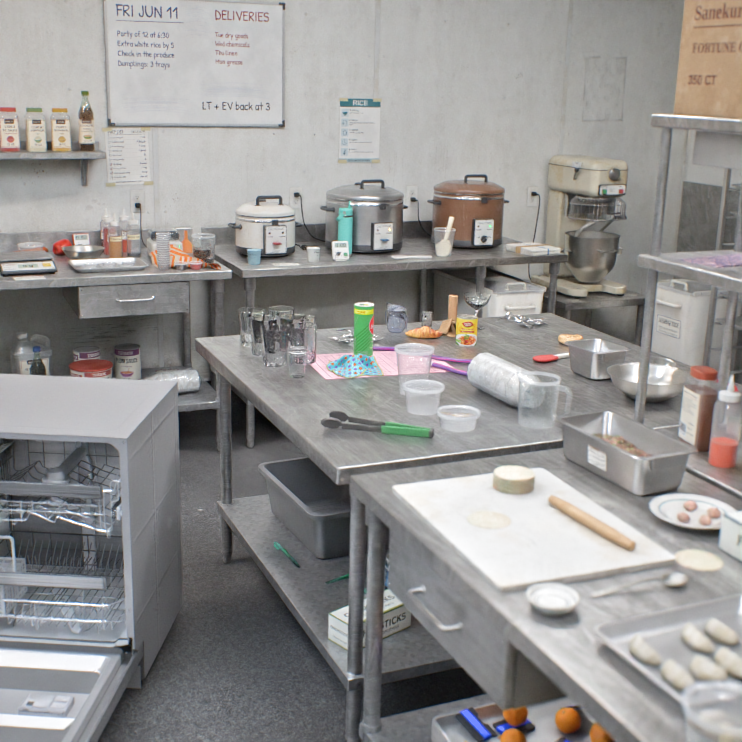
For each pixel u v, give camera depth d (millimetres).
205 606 3661
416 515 2202
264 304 5850
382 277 6094
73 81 5163
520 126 6199
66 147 5076
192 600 3701
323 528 3434
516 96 6139
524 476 2303
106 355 5572
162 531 3291
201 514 4427
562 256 5628
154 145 5391
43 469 3473
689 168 6700
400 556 2212
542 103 6218
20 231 5242
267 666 3299
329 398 3129
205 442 5296
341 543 3488
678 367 3429
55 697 2779
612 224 6633
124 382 3375
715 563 2014
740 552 2021
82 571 3413
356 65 5710
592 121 6385
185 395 5174
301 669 3288
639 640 1674
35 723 2706
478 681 1931
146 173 5412
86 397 3209
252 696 3137
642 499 2320
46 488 2969
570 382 3366
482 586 1900
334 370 3387
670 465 2319
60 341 5458
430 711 2634
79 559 3274
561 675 1647
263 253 5235
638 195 6655
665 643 1719
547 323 4187
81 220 5345
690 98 2445
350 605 2768
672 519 2198
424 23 5802
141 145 5366
